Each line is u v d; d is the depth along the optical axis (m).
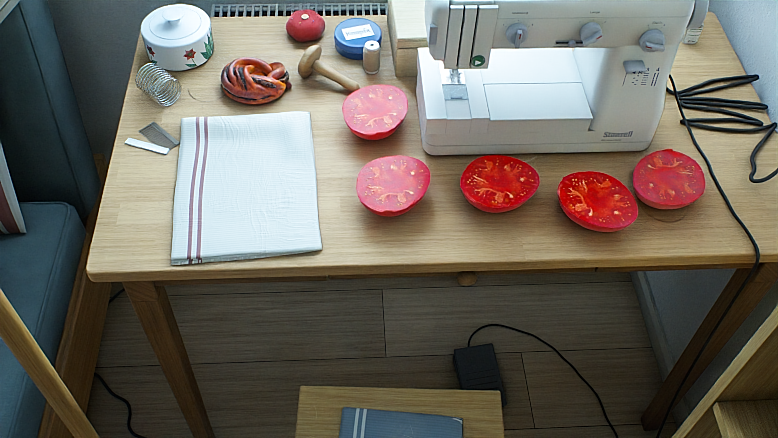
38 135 1.503
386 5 1.575
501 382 1.758
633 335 1.886
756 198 1.195
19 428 1.276
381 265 1.097
